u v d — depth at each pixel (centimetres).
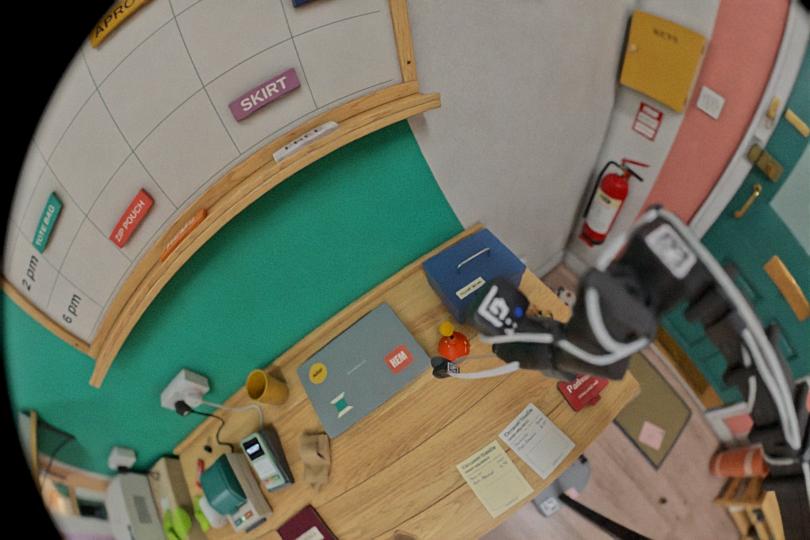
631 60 46.3
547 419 52.6
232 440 51.1
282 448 50.9
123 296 18.2
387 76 29.8
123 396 23.9
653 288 13.6
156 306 26.3
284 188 34.5
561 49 40.7
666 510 84.0
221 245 32.0
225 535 35.9
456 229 73.7
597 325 14.3
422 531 42.5
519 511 98.1
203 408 49.0
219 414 53.3
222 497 34.2
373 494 46.7
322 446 50.1
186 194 21.4
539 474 47.1
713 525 68.2
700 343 94.6
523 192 80.4
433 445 51.8
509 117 52.3
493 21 29.3
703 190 61.0
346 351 61.1
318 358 60.6
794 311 40.4
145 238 18.8
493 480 47.4
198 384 40.5
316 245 47.4
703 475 87.8
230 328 43.6
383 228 56.3
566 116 62.4
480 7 25.8
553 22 33.0
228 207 23.6
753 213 46.1
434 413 55.2
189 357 38.0
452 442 52.0
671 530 76.7
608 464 103.7
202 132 17.8
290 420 54.7
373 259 61.4
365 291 67.7
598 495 96.8
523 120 55.4
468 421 53.9
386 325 63.8
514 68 41.0
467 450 51.0
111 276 15.2
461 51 32.8
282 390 55.3
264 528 39.8
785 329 46.2
